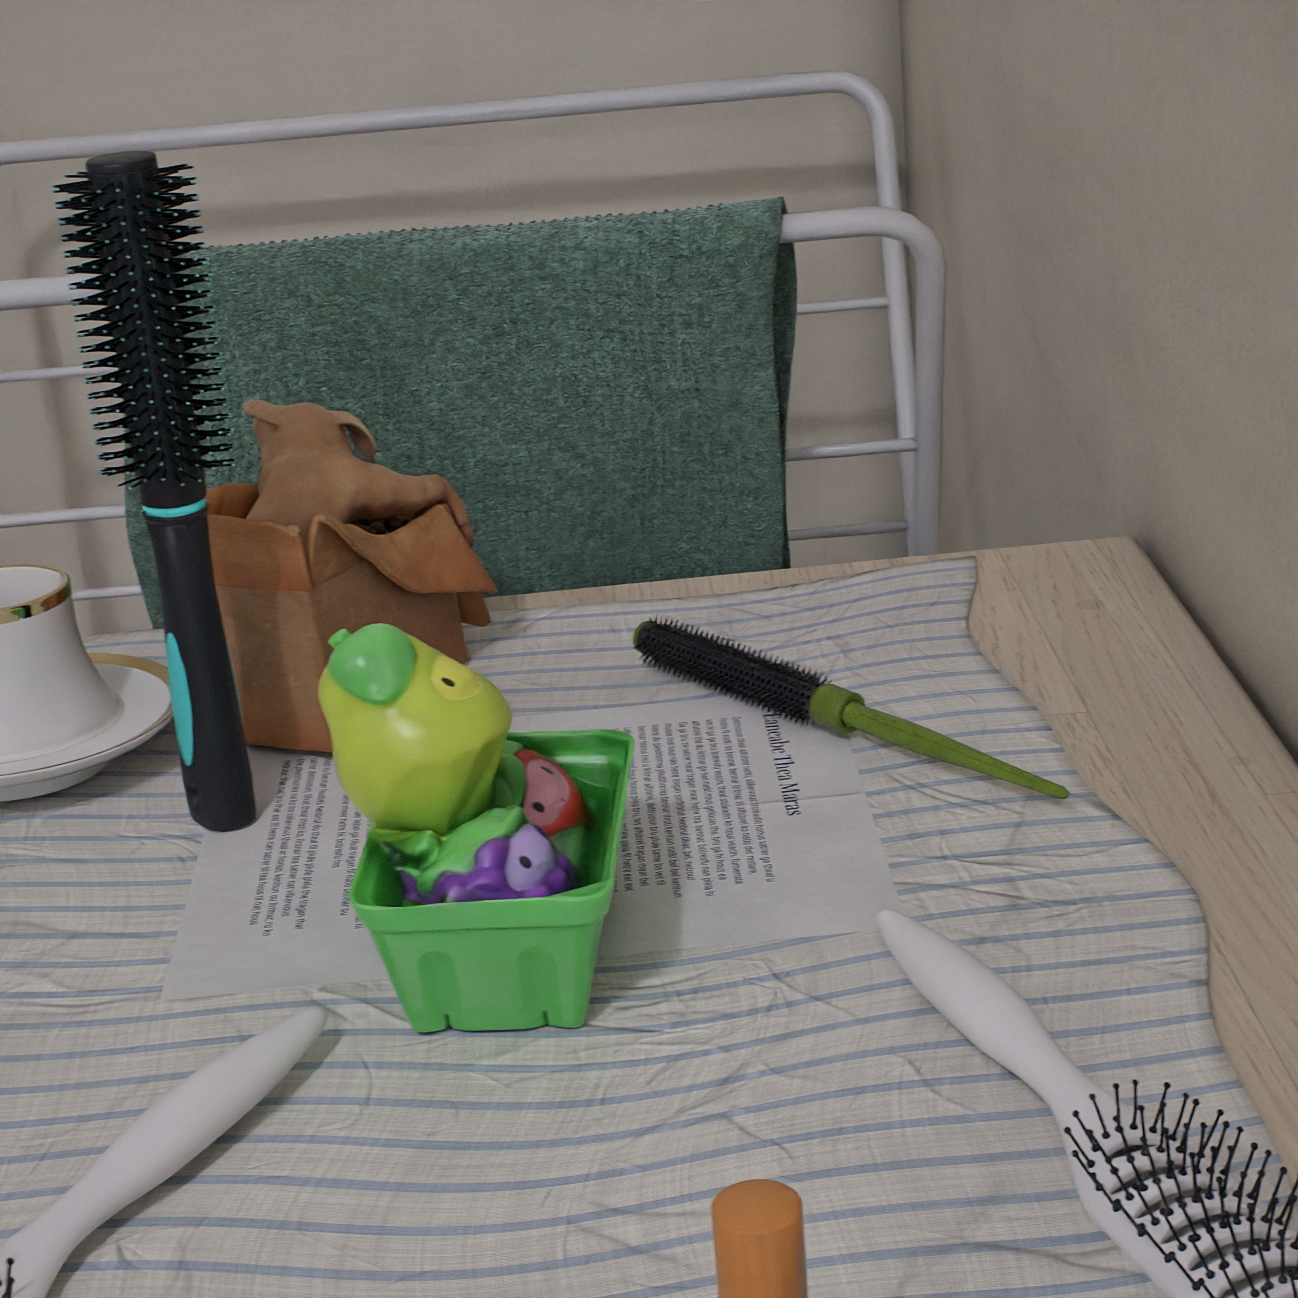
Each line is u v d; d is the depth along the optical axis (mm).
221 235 1632
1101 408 1099
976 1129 633
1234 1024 671
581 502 1145
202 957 754
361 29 1585
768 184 1638
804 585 1009
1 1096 689
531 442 1135
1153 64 944
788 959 723
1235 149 840
